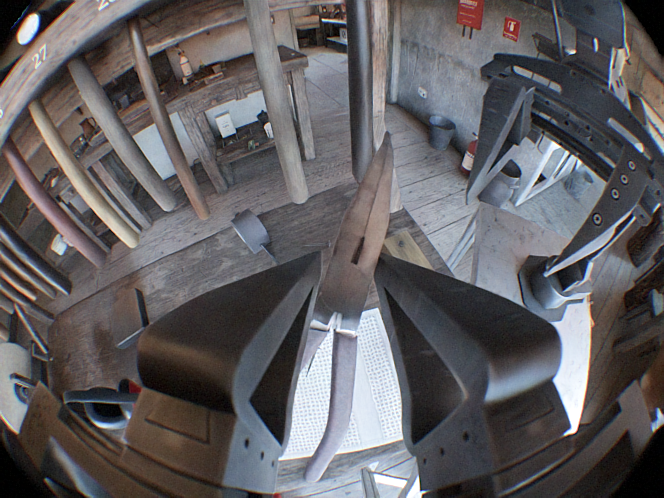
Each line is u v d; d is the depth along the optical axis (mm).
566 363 363
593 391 652
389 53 1897
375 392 297
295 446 259
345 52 3880
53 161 1091
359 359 326
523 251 558
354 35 174
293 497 696
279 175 1821
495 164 105
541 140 1007
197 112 1197
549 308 449
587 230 58
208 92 1113
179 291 407
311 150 1815
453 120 1761
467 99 1492
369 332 346
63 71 86
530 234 585
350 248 91
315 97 2585
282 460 248
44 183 891
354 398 295
